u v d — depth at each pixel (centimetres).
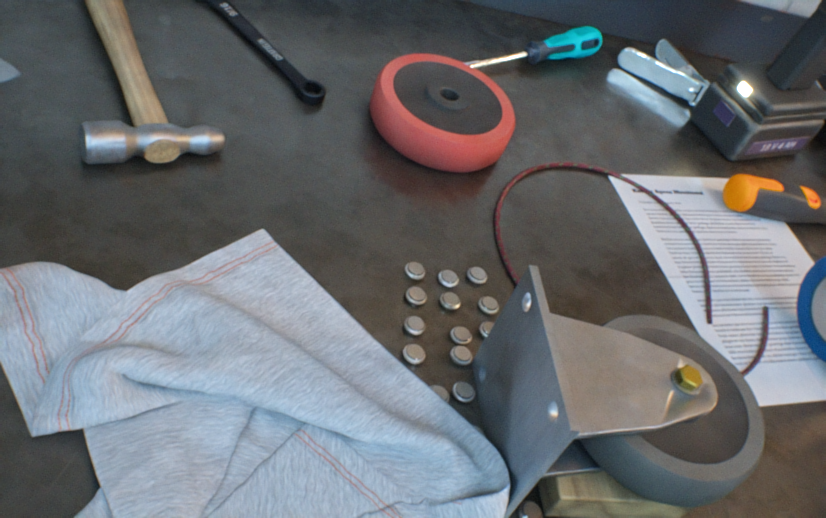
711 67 98.4
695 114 87.5
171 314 51.0
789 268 75.8
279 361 49.2
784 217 78.8
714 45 98.9
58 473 44.2
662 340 55.2
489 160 71.0
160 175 60.7
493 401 53.0
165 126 60.6
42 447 44.8
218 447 46.6
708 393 51.3
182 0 76.2
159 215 58.2
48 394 46.2
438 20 87.2
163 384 47.0
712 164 84.0
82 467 44.7
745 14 96.1
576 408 47.4
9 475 43.3
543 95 83.4
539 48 84.9
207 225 58.8
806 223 81.7
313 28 79.4
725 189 78.5
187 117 65.8
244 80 71.0
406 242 63.6
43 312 49.8
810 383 66.2
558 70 87.5
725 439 51.0
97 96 64.4
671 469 47.9
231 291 55.3
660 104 89.0
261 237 59.3
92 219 56.2
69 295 50.2
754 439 51.4
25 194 56.0
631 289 67.5
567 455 50.8
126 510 42.1
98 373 45.7
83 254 54.1
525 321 49.9
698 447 49.9
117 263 54.4
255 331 50.4
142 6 73.8
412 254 62.9
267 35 76.4
